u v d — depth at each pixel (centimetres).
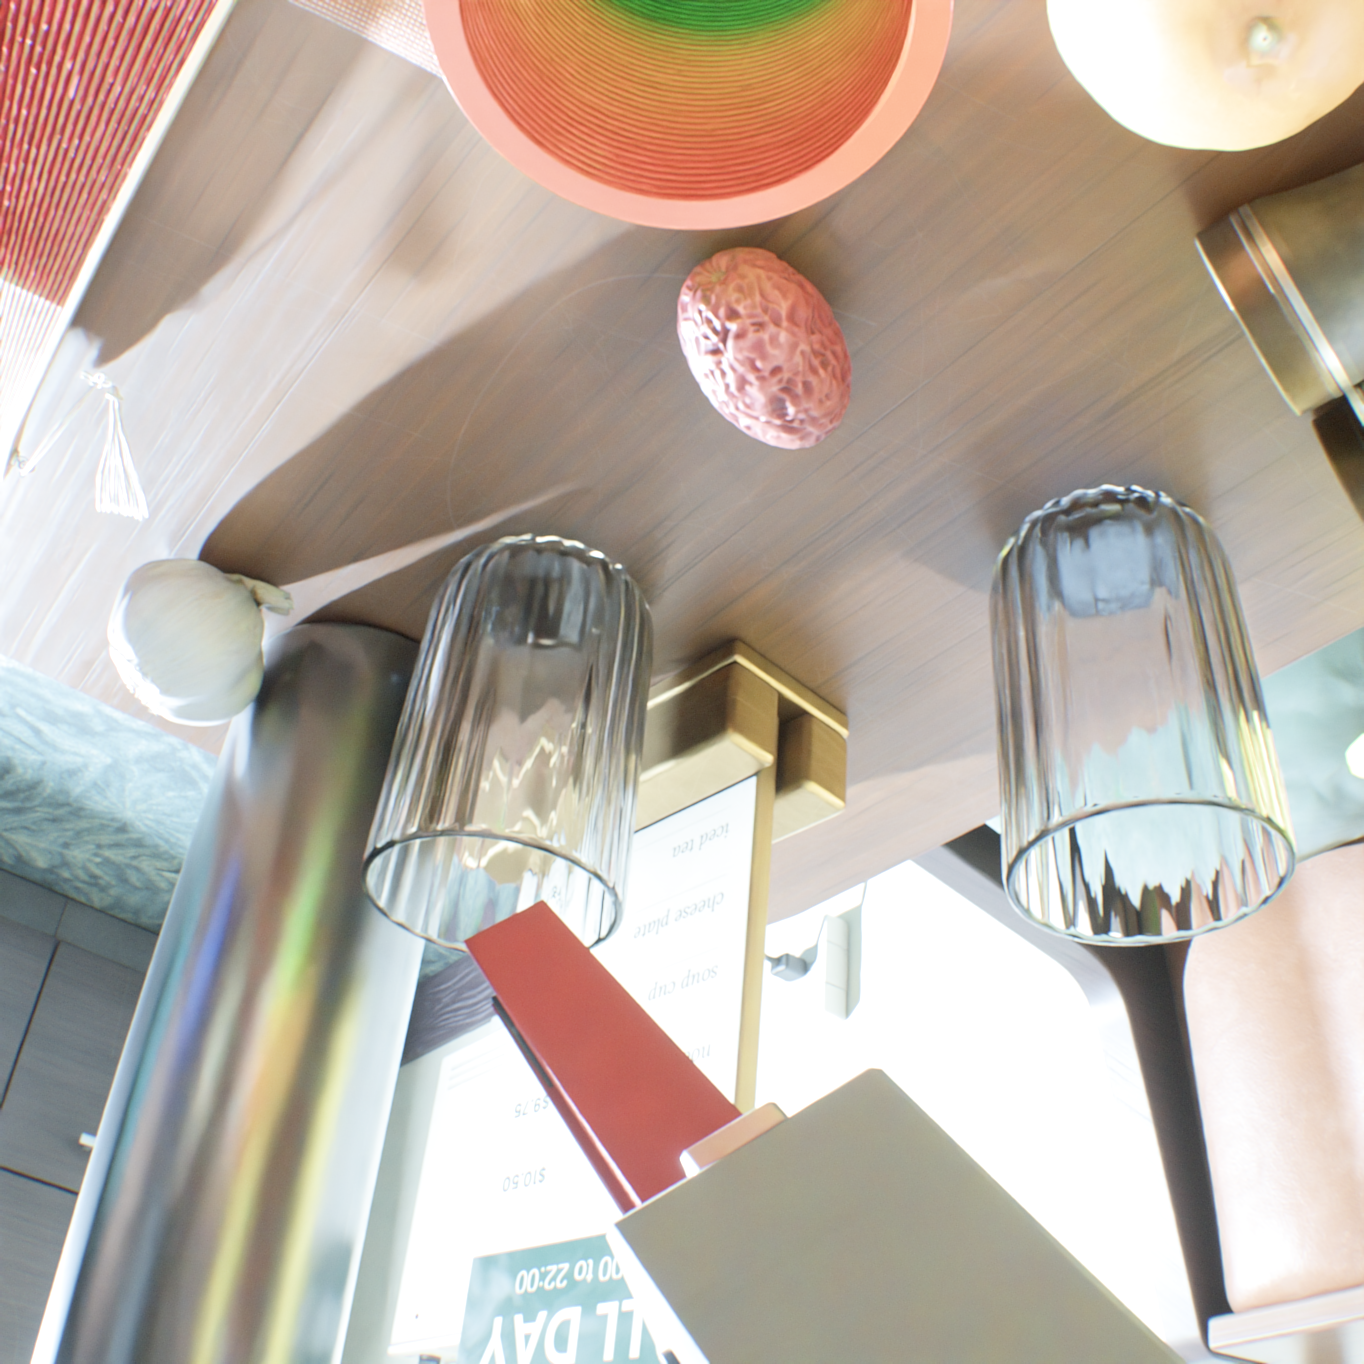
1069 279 29.8
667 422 34.3
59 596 41.8
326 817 37.0
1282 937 87.0
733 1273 16.2
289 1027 33.3
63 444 36.5
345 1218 32.4
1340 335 25.2
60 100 26.4
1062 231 28.9
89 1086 206.8
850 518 36.3
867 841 48.8
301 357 33.5
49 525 39.2
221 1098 31.8
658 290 31.1
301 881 35.7
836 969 147.6
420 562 39.2
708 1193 17.3
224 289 32.0
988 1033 127.9
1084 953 92.5
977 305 30.7
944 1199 16.4
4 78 26.1
